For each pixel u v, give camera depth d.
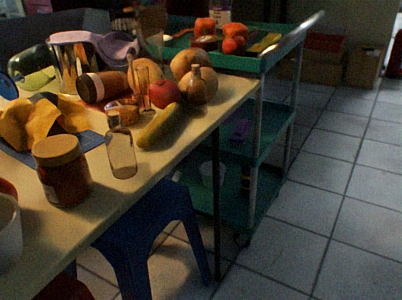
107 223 0.427
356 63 2.550
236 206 1.337
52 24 1.821
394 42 2.646
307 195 1.574
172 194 0.923
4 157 0.556
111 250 0.802
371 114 2.241
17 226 0.346
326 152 1.875
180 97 0.738
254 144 1.003
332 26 2.614
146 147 0.553
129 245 0.776
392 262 1.239
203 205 1.350
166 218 0.890
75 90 0.765
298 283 1.180
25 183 0.493
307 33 2.865
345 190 1.594
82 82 0.691
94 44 0.720
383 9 2.556
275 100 2.491
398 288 1.148
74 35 0.753
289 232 1.384
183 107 0.694
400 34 2.583
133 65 0.728
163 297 1.155
